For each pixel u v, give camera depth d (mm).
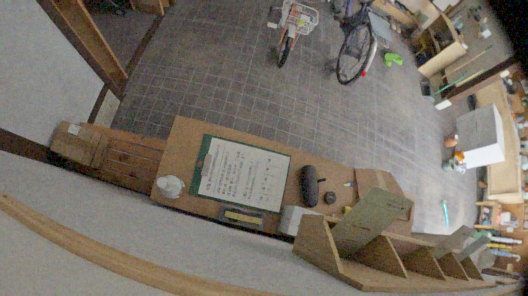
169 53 1748
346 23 1439
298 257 392
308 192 709
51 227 111
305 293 171
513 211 882
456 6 836
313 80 1718
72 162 1182
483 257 401
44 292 57
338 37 1799
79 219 209
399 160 1633
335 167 761
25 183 267
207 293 102
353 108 1690
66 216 199
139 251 181
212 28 1788
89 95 1248
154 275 104
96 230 195
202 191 746
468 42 899
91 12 1860
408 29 1833
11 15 433
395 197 275
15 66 594
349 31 1509
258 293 115
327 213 740
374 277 245
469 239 444
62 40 802
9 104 645
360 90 1716
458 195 1584
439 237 602
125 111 1681
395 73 1762
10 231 87
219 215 728
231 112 1674
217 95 1692
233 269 210
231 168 755
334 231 371
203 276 165
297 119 1669
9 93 623
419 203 1580
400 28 1838
